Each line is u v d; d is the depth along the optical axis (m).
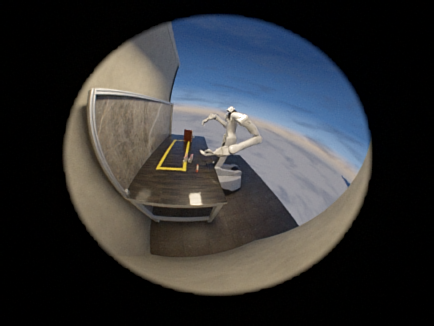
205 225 0.812
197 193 0.542
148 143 0.729
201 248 0.505
